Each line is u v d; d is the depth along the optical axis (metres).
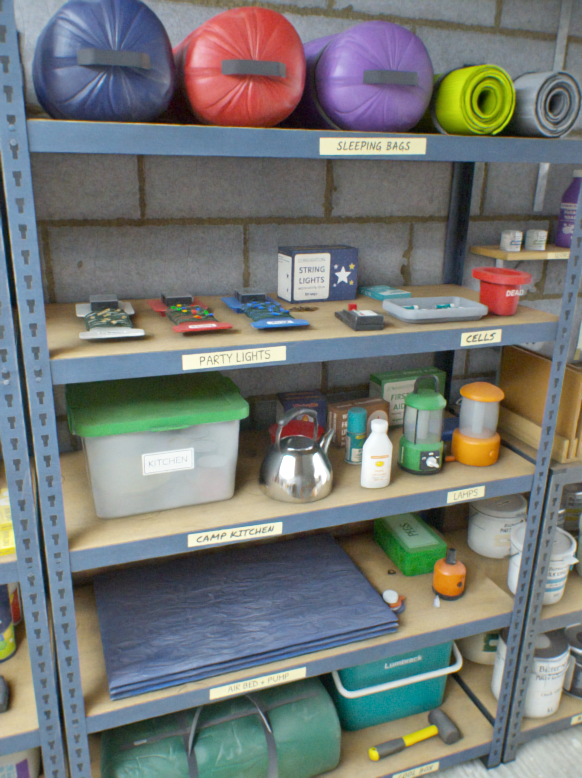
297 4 1.459
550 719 1.866
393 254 1.733
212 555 1.782
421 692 1.845
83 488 1.416
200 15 1.399
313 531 1.928
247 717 1.598
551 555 1.696
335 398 1.811
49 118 1.364
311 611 1.569
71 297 1.490
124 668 1.383
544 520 1.589
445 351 1.879
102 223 1.463
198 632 1.490
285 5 1.451
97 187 1.436
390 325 1.340
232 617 1.542
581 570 1.880
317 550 1.813
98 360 1.101
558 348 1.432
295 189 1.588
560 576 1.732
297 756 1.584
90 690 1.381
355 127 1.177
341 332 1.277
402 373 1.766
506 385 1.767
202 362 1.164
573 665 1.921
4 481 1.439
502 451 1.643
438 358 1.878
